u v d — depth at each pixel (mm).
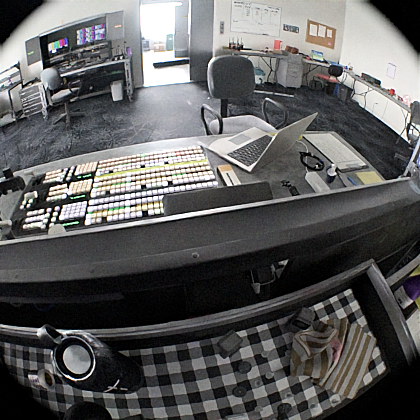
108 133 2657
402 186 404
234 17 3443
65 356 166
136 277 268
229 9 3309
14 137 2896
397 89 3037
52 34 2680
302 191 774
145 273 266
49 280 240
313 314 304
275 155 887
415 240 620
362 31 3218
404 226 443
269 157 838
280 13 3441
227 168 806
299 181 814
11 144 2710
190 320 302
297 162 903
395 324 276
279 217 331
